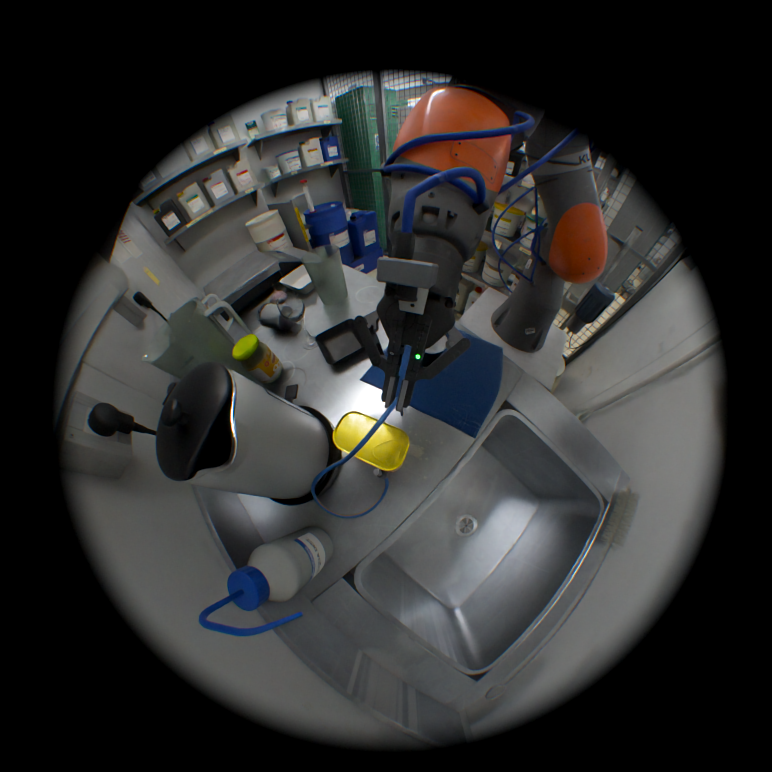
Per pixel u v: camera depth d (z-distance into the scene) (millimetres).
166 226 566
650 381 313
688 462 137
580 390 829
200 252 985
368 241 1639
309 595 231
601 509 239
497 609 268
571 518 302
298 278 532
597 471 267
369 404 350
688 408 172
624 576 150
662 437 228
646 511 188
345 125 743
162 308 426
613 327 753
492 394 341
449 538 438
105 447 87
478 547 421
